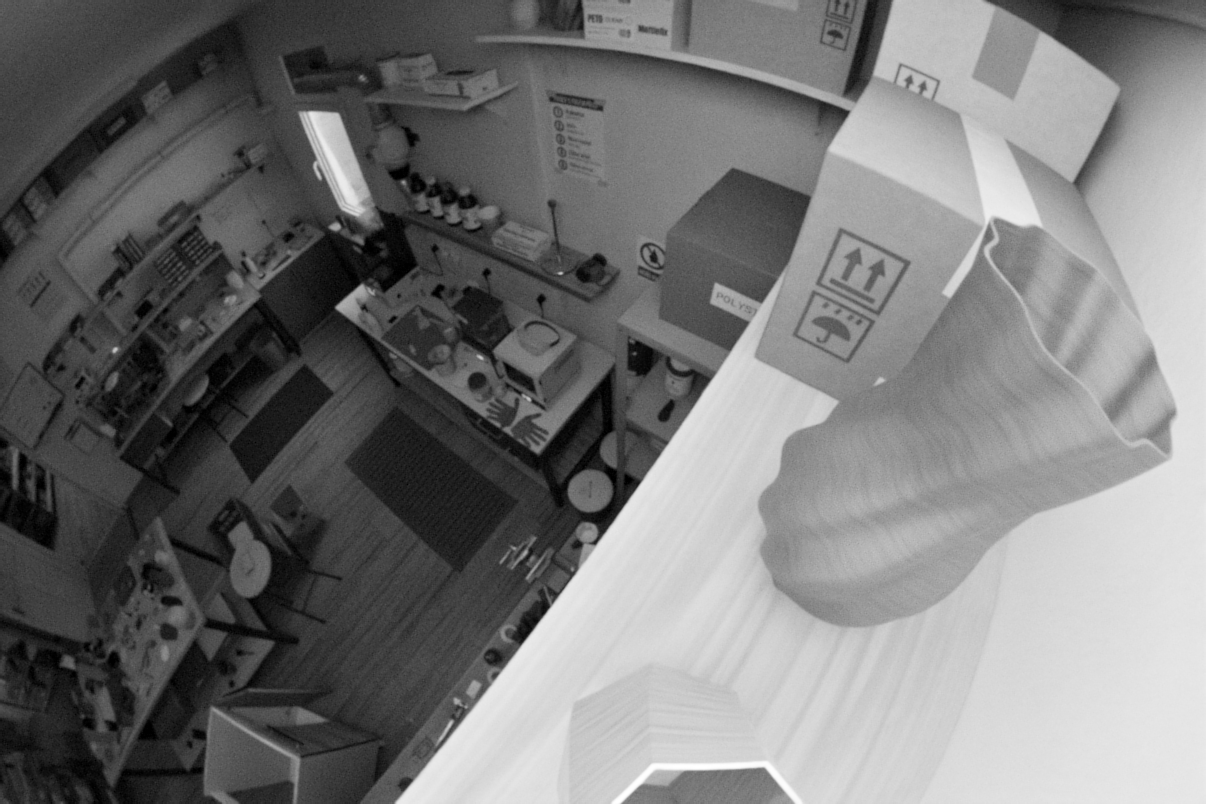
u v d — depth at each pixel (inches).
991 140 9.25
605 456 94.85
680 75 34.83
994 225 3.49
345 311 89.44
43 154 20.77
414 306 88.71
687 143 40.81
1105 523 5.89
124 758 31.62
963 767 6.03
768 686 8.46
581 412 86.59
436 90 43.08
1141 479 5.09
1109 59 6.52
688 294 33.92
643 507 10.80
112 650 43.62
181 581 54.72
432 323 85.99
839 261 8.98
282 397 118.77
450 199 64.81
